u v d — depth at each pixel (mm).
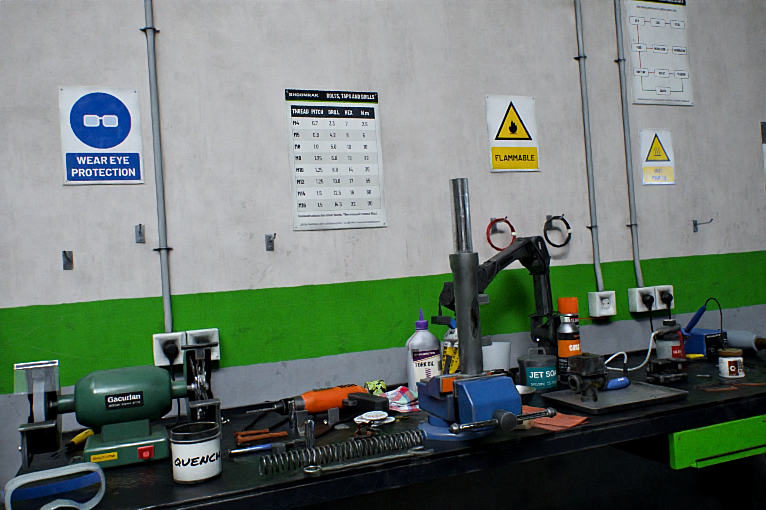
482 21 2188
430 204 2089
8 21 1675
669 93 2468
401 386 1795
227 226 1854
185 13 1837
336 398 1718
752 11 2653
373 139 2023
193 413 1550
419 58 2097
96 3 1753
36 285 1673
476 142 2160
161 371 1450
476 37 2177
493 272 1886
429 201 2088
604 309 2265
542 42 2273
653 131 2433
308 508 1905
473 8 2178
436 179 2101
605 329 2319
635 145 2403
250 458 1370
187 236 1813
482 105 2174
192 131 1830
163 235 1771
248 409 1821
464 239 1379
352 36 2017
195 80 1839
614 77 2381
